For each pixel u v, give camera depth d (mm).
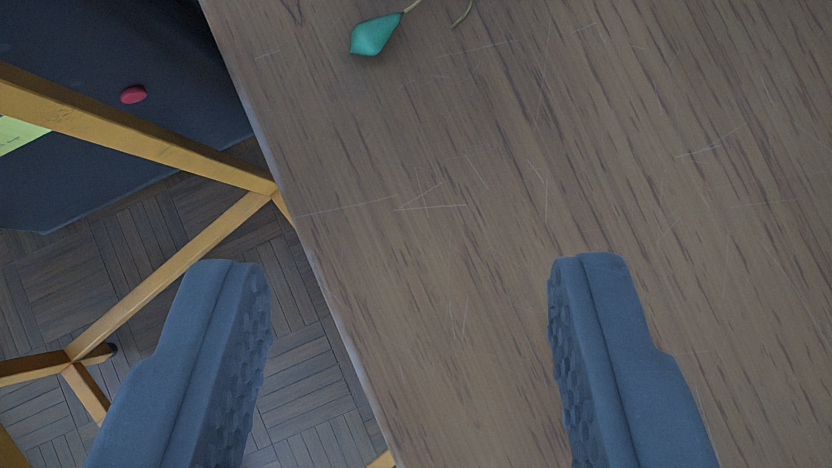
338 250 214
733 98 204
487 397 207
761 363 199
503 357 207
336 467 1075
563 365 97
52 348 1137
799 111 201
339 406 1079
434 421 208
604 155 207
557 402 205
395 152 214
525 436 205
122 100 762
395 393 210
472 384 208
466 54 213
